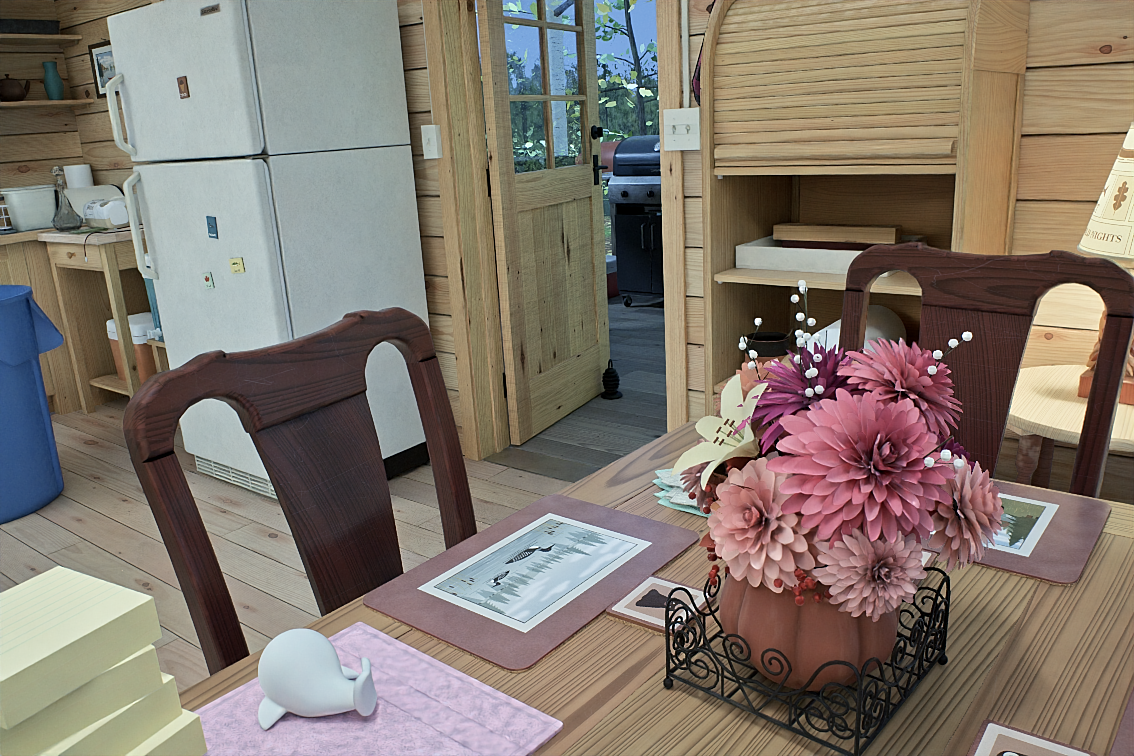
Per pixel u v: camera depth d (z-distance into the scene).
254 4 2.545
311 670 0.731
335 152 2.845
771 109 1.863
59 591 0.555
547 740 0.699
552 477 3.199
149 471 0.842
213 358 0.904
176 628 2.331
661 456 1.279
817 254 1.973
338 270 2.918
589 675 0.781
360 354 1.064
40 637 0.502
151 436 0.843
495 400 3.411
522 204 3.364
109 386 4.179
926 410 0.637
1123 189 1.590
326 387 1.019
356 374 1.057
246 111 2.576
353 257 2.960
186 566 0.860
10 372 3.009
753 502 0.658
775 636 0.682
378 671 0.797
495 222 3.269
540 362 3.617
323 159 2.812
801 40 1.797
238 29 2.516
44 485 3.176
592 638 0.837
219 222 2.803
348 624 0.885
